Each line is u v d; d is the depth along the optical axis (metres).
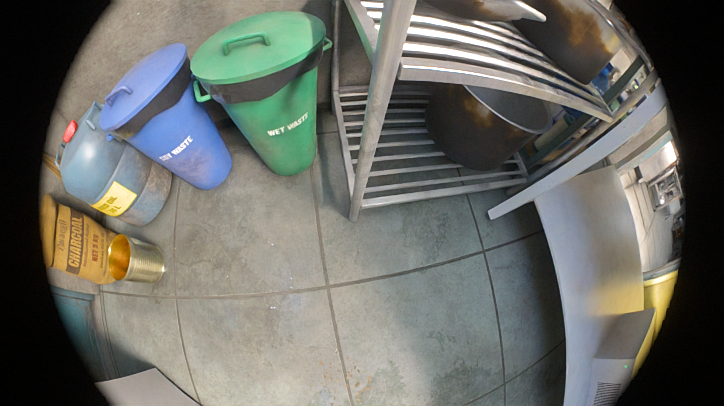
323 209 0.707
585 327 0.403
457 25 0.249
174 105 0.349
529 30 0.274
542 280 0.686
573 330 0.400
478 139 0.523
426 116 0.677
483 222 0.748
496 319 0.623
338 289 0.624
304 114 0.491
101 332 0.371
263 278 0.610
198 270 0.586
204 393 0.429
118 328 0.421
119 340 0.400
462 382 0.536
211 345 0.505
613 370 0.225
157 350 0.446
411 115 0.890
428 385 0.531
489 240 0.725
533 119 0.548
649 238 0.920
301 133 0.546
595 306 0.430
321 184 0.736
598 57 0.190
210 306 0.552
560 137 0.545
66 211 0.247
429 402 0.507
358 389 0.515
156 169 0.560
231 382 0.469
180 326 0.506
